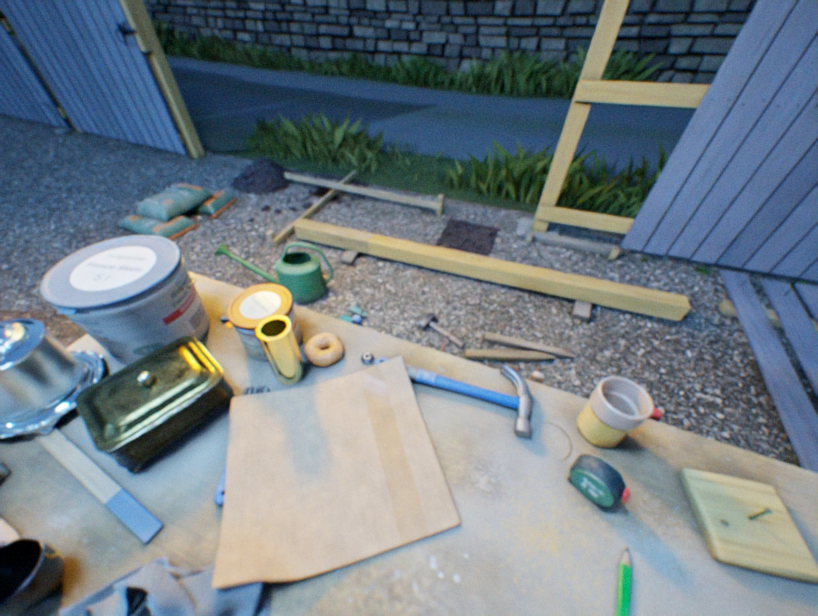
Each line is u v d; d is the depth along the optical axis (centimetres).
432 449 63.5
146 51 297.7
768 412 156.7
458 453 63.5
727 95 173.1
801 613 48.9
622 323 193.3
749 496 56.7
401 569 51.7
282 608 49.0
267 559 50.3
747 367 173.2
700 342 184.6
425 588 50.2
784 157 179.7
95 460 63.7
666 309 186.5
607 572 51.6
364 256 241.1
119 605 46.1
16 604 45.0
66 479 61.6
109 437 56.8
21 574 50.7
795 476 61.2
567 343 183.5
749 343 177.1
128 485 60.6
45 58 348.5
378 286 218.8
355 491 58.5
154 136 358.4
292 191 312.1
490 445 64.5
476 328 192.1
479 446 64.4
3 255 242.5
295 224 244.4
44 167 341.9
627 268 228.9
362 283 220.9
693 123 183.6
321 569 50.7
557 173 226.7
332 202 296.5
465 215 280.7
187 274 77.5
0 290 217.3
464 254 217.6
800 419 147.2
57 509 58.3
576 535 54.7
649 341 185.5
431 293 212.4
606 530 55.2
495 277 210.9
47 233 261.0
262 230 266.1
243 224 271.1
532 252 243.1
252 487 58.8
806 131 171.4
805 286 204.2
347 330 85.2
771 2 151.7
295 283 196.7
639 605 49.2
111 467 62.8
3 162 347.4
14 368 61.5
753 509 55.4
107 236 259.6
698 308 202.3
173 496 59.2
